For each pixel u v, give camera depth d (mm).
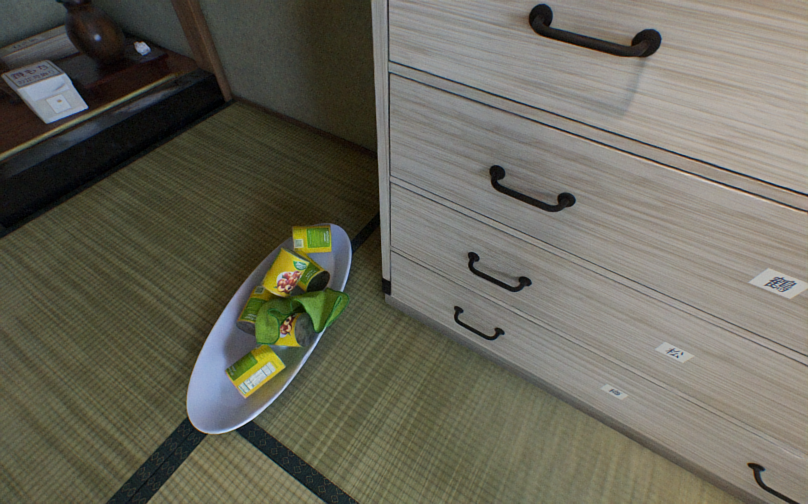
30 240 1077
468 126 468
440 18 395
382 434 785
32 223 1116
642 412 687
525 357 776
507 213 533
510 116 429
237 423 746
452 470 747
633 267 480
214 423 751
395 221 693
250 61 1348
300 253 965
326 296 931
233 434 777
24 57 1398
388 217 697
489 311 730
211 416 765
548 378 784
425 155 541
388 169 606
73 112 1263
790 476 590
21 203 1113
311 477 733
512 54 381
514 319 703
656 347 555
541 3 338
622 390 673
